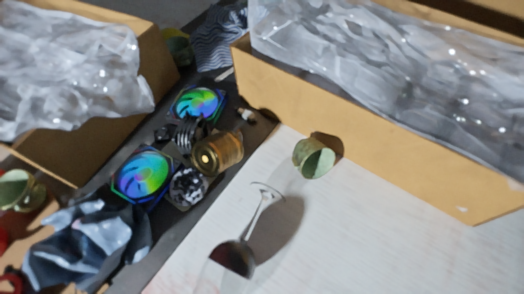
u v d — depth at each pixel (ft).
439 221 1.552
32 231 1.552
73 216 1.421
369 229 1.537
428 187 1.488
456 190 1.366
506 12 2.257
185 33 2.638
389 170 1.593
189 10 2.875
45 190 1.617
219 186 1.708
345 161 1.791
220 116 2.030
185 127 1.643
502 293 1.334
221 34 2.460
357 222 1.561
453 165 1.249
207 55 2.425
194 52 2.293
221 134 1.615
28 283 1.314
